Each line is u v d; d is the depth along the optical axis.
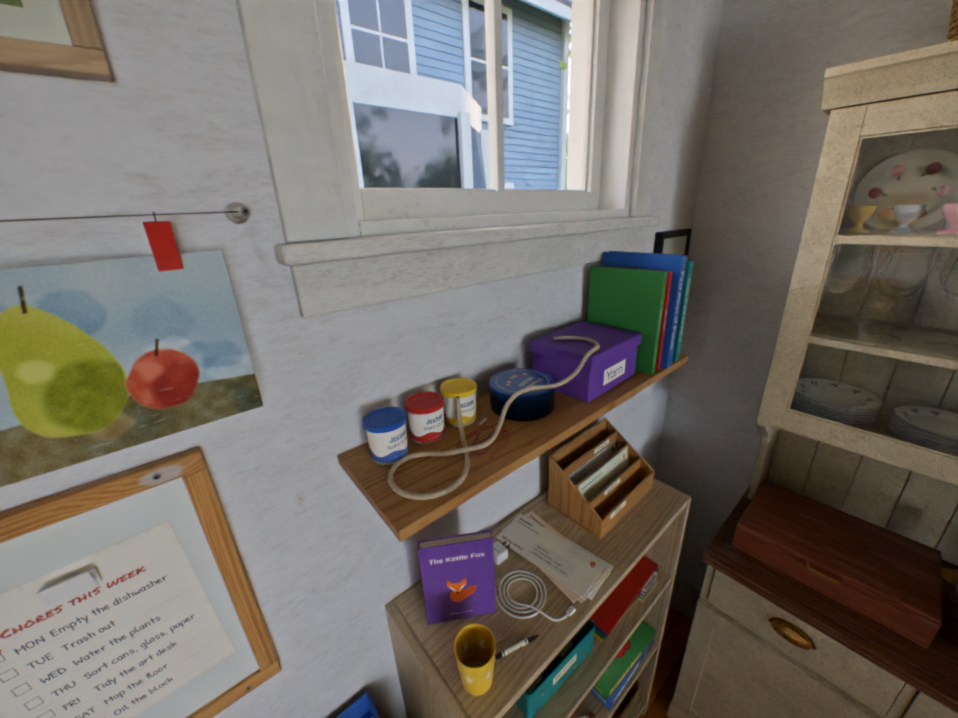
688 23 0.996
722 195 1.217
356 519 0.687
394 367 0.661
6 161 0.336
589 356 0.724
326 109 0.480
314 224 0.504
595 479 0.988
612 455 1.112
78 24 0.330
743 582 1.002
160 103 0.393
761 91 1.074
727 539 1.118
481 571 0.712
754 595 1.024
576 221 0.853
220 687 0.580
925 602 0.823
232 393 0.456
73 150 0.361
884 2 0.859
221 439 0.510
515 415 0.700
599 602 0.774
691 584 1.678
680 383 1.487
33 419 0.350
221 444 0.511
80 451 0.377
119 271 0.365
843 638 0.848
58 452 0.367
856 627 0.864
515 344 0.854
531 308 0.859
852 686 0.888
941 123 0.669
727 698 1.161
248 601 0.569
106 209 0.386
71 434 0.370
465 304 0.731
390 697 0.870
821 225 0.834
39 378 0.346
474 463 0.591
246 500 0.551
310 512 0.623
